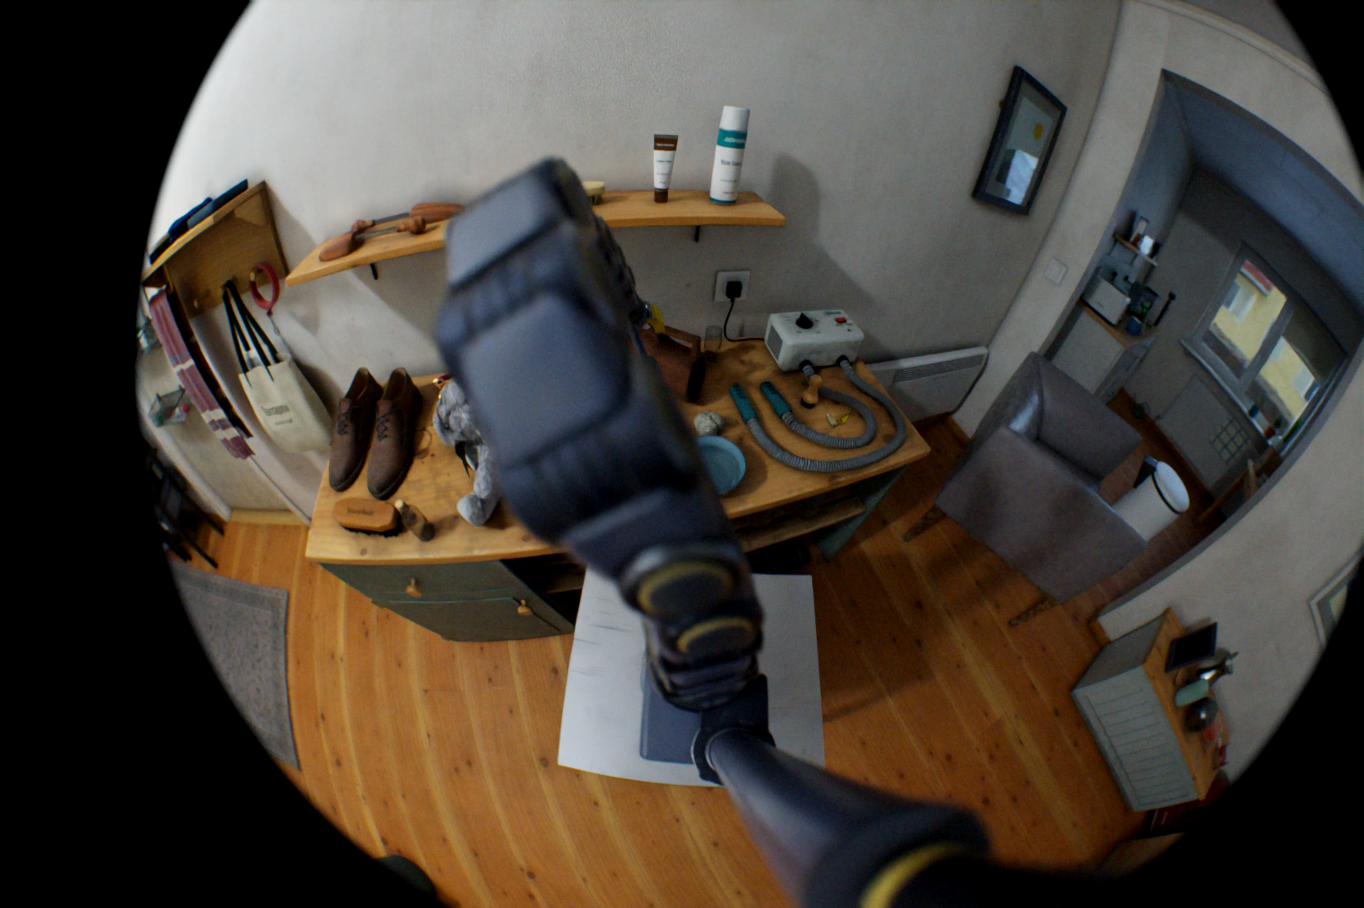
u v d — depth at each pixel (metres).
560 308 0.101
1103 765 0.504
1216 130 0.846
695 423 0.747
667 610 0.132
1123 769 0.404
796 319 0.946
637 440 0.107
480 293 0.099
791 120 0.696
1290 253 0.828
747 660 0.204
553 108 0.509
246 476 0.474
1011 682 0.929
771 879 0.378
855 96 0.696
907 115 0.764
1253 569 0.401
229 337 0.276
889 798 0.053
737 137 0.587
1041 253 1.350
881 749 0.768
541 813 0.421
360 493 0.433
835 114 0.715
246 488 0.485
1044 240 1.320
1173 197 1.718
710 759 0.241
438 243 0.435
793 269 0.968
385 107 0.335
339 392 0.591
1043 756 0.644
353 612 0.618
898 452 0.808
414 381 0.669
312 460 0.624
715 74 0.579
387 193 0.436
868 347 1.311
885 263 1.073
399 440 0.512
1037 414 1.131
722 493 0.612
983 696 0.898
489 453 0.497
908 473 1.703
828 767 0.720
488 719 0.606
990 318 1.536
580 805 0.489
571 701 0.371
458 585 0.504
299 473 0.608
